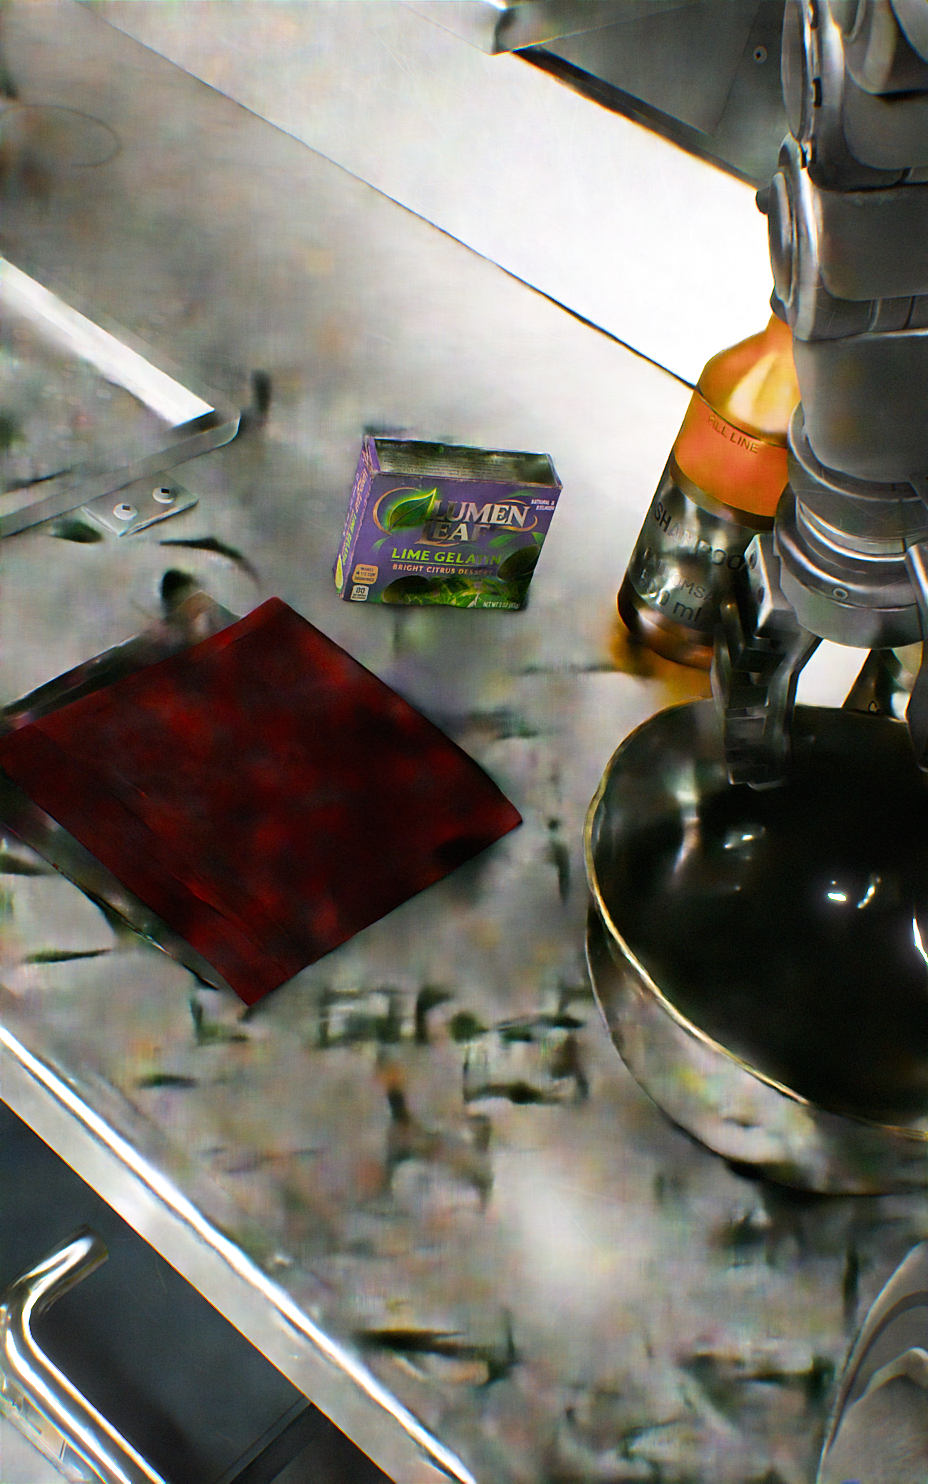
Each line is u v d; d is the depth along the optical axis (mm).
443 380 971
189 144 1105
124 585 788
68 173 1045
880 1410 106
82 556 796
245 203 1066
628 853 666
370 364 967
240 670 750
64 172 1044
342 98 1102
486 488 781
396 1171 600
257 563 820
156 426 873
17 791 682
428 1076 631
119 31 1201
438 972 667
